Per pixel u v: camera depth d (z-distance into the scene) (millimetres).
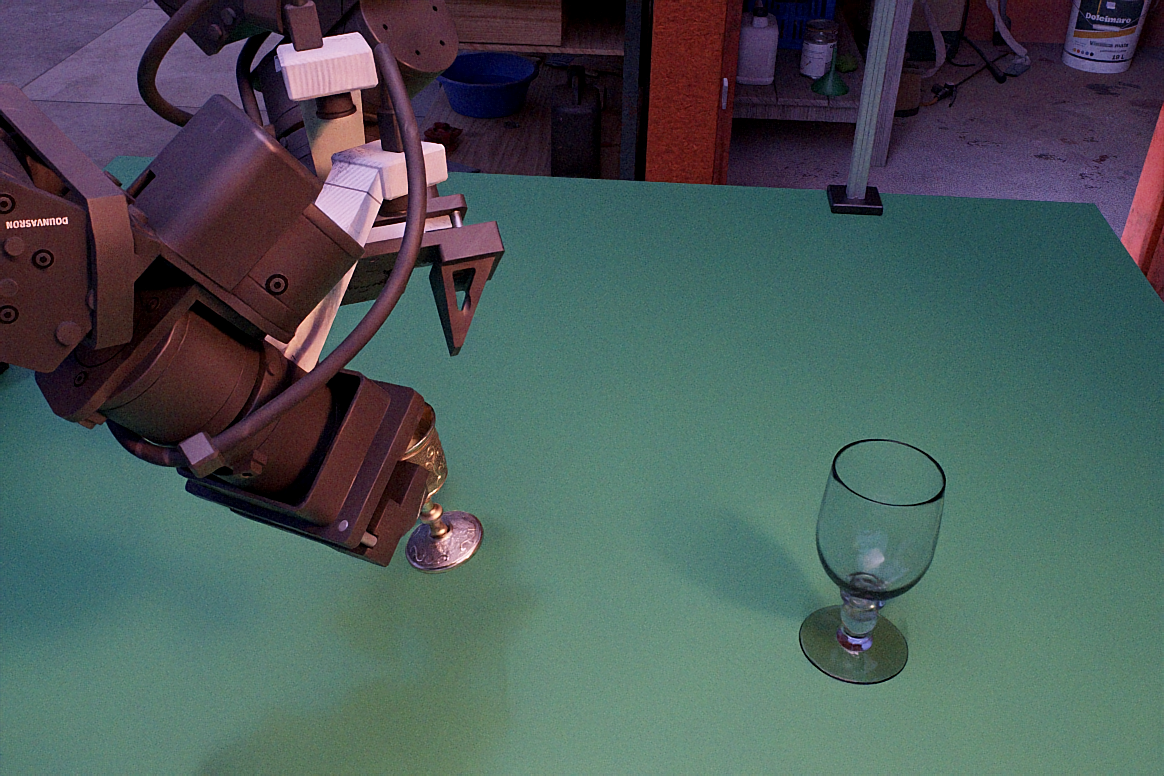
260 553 836
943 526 874
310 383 424
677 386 1032
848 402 1014
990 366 1069
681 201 1370
